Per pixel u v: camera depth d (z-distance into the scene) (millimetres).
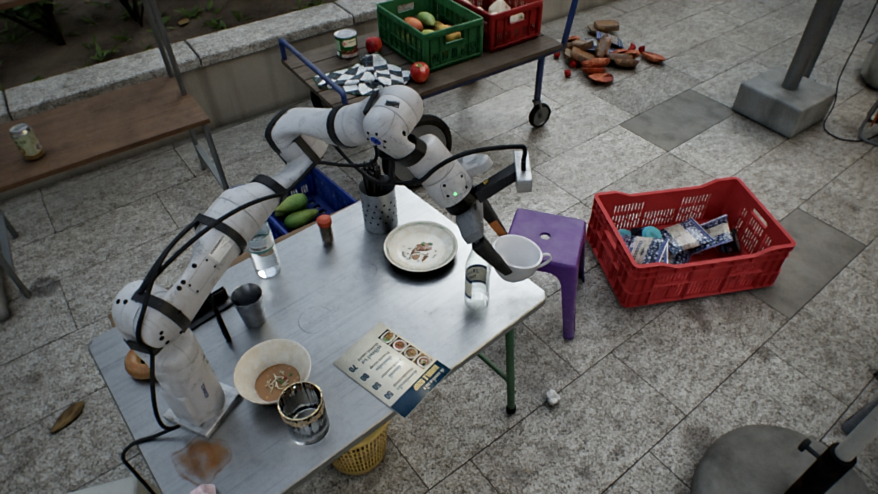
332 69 2421
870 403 1604
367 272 1434
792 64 2743
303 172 1099
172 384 1024
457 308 1349
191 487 1045
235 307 1262
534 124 2817
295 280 1416
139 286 936
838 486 1448
